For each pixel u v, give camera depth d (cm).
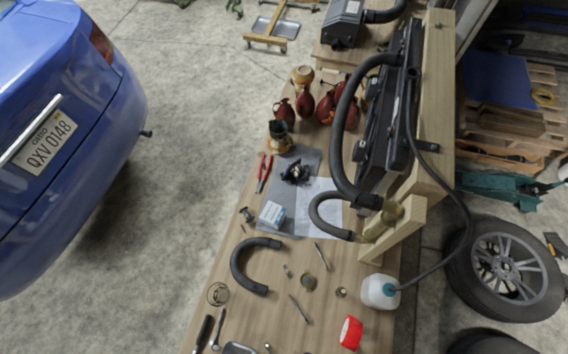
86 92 138.6
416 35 91.7
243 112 253.2
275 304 104.2
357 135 140.1
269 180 129.3
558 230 193.8
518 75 247.9
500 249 172.3
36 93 116.7
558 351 160.5
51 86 121.7
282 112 129.3
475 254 170.3
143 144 239.3
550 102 230.1
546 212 200.2
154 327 172.3
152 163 229.8
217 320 102.2
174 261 191.2
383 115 82.6
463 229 177.8
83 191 146.3
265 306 104.0
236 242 115.9
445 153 68.2
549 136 231.3
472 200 206.2
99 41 149.4
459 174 216.8
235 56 289.9
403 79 82.6
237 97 262.2
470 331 166.4
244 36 281.4
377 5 182.1
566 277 177.8
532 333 165.1
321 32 158.6
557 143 213.2
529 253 170.7
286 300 104.8
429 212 202.7
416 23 92.5
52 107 120.4
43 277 188.6
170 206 210.9
